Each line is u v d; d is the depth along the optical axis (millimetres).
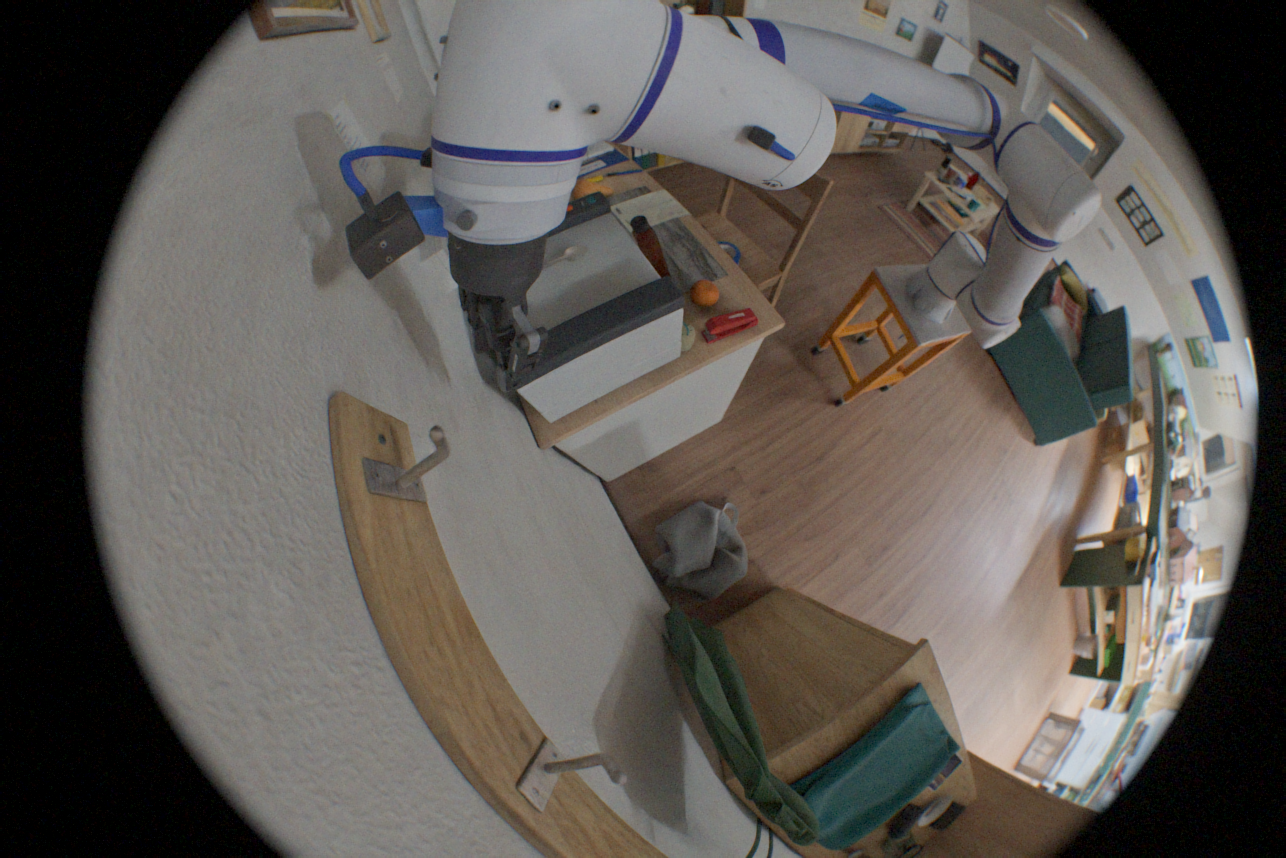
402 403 224
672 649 594
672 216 820
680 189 1911
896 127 1965
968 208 1503
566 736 169
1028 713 736
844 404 1432
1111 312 1021
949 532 1248
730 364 814
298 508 85
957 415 1443
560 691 211
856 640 564
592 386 601
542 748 122
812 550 1248
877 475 1345
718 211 1220
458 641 134
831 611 764
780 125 143
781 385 1473
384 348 220
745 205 1870
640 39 88
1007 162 219
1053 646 899
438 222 146
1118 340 806
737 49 105
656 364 657
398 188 333
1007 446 1386
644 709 328
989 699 879
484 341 310
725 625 1097
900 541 1247
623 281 540
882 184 2112
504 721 118
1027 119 148
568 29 73
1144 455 1014
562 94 104
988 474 1336
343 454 122
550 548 406
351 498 116
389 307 248
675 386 750
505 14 57
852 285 1682
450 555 197
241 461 58
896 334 1588
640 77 105
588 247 567
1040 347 1149
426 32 534
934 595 1152
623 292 532
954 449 1382
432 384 295
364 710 60
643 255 562
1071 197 143
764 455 1373
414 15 414
